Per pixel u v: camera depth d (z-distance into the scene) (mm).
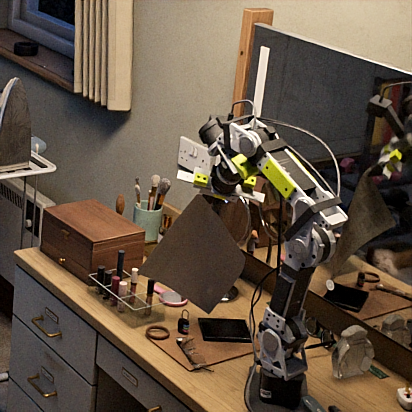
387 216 2254
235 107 2622
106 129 3287
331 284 2421
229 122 2118
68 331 2590
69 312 2575
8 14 4104
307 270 2079
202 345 2373
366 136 2277
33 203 3585
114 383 2562
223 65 2762
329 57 2342
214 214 2362
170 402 2246
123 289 2478
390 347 2356
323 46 2354
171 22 2933
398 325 2266
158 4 2975
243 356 2352
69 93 3453
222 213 2585
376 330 2389
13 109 2948
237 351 2362
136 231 2660
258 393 2184
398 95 2189
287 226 2526
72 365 2593
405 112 2179
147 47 3046
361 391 2259
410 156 2181
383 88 2221
